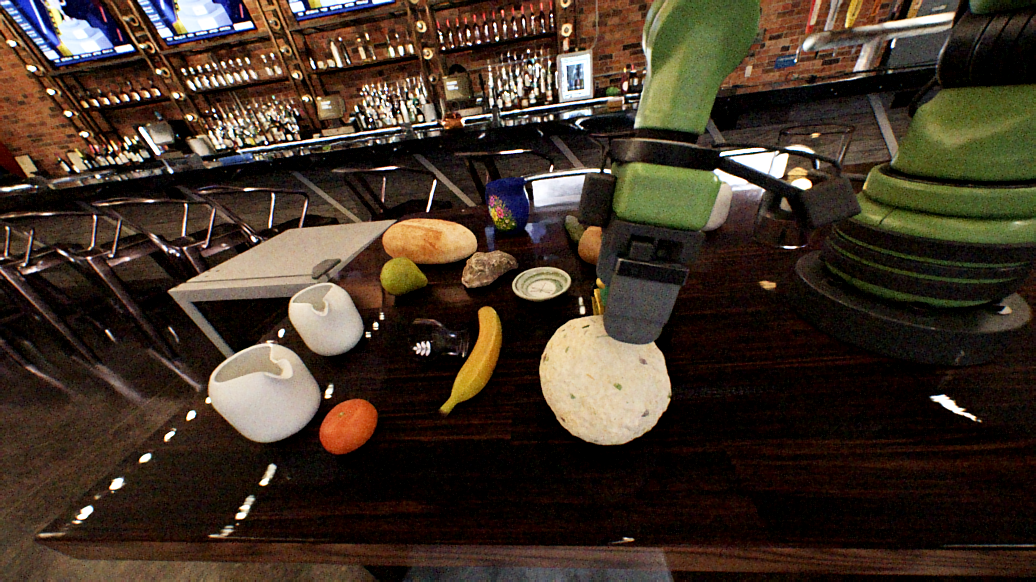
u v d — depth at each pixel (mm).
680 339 376
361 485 274
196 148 4277
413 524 243
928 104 282
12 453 1490
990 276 267
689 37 163
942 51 260
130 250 1805
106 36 3989
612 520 228
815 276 375
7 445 1538
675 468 253
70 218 2387
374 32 4104
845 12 3780
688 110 176
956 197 260
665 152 174
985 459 232
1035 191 239
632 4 3834
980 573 211
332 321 394
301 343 468
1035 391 270
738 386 311
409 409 338
